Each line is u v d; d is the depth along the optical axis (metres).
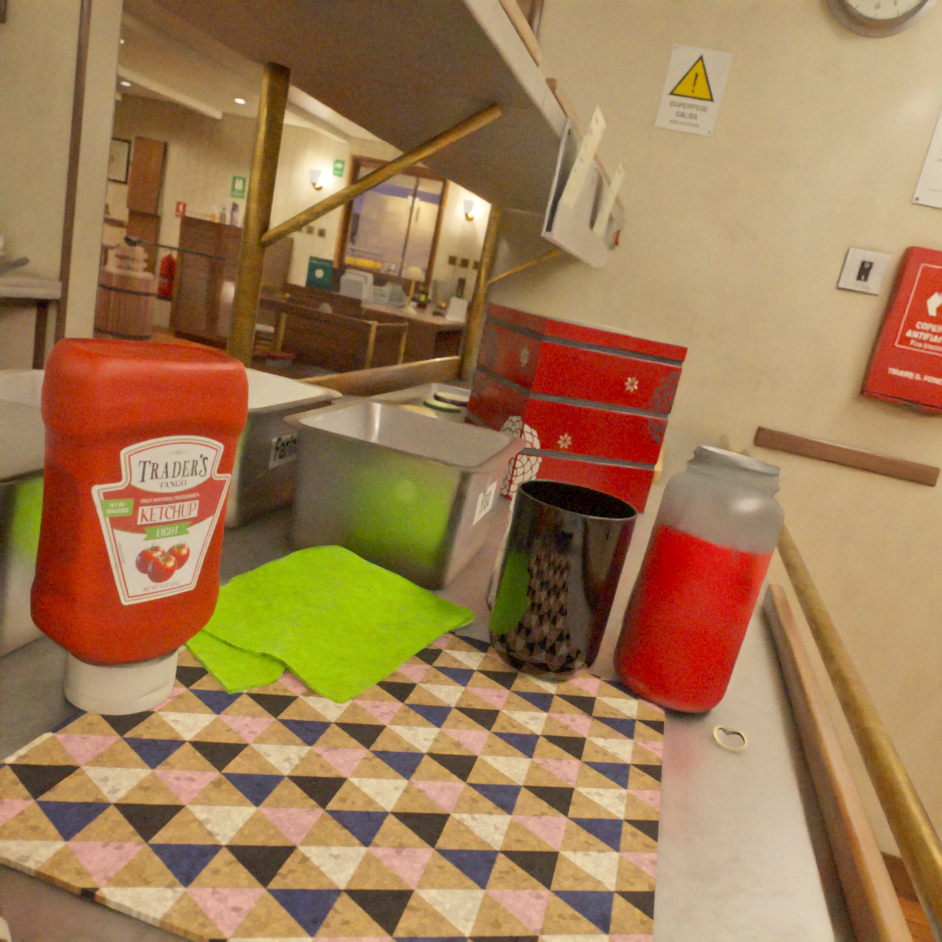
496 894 0.307
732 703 0.516
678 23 1.613
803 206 1.622
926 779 1.777
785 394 1.697
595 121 0.875
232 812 0.320
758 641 0.631
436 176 7.309
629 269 1.723
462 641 0.513
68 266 2.034
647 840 0.358
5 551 0.375
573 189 0.918
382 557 0.591
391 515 0.582
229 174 7.712
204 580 0.380
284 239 7.527
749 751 0.461
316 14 0.580
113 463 0.324
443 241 7.350
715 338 1.709
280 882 0.291
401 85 0.754
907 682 1.748
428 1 0.499
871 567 1.721
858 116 1.570
